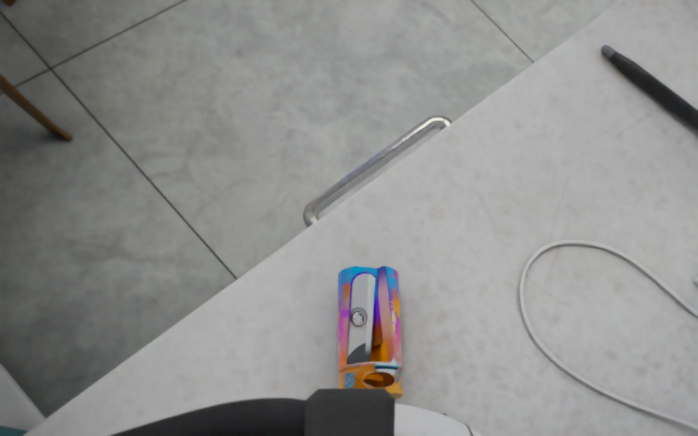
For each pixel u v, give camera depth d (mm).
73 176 1112
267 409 85
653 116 354
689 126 357
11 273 1038
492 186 316
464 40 1395
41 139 1122
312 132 1241
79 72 1178
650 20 377
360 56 1323
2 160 1095
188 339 261
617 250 317
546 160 328
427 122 402
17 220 1067
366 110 1283
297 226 1170
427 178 310
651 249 324
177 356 258
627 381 297
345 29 1337
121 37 1220
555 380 290
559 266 309
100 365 1021
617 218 326
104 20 1224
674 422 295
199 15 1273
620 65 353
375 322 264
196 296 1089
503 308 296
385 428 84
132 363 254
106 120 1159
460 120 325
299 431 85
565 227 318
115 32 1221
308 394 264
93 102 1165
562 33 1463
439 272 295
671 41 375
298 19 1320
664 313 313
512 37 1427
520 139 329
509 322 294
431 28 1387
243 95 1235
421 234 299
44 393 990
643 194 334
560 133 336
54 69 1170
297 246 284
